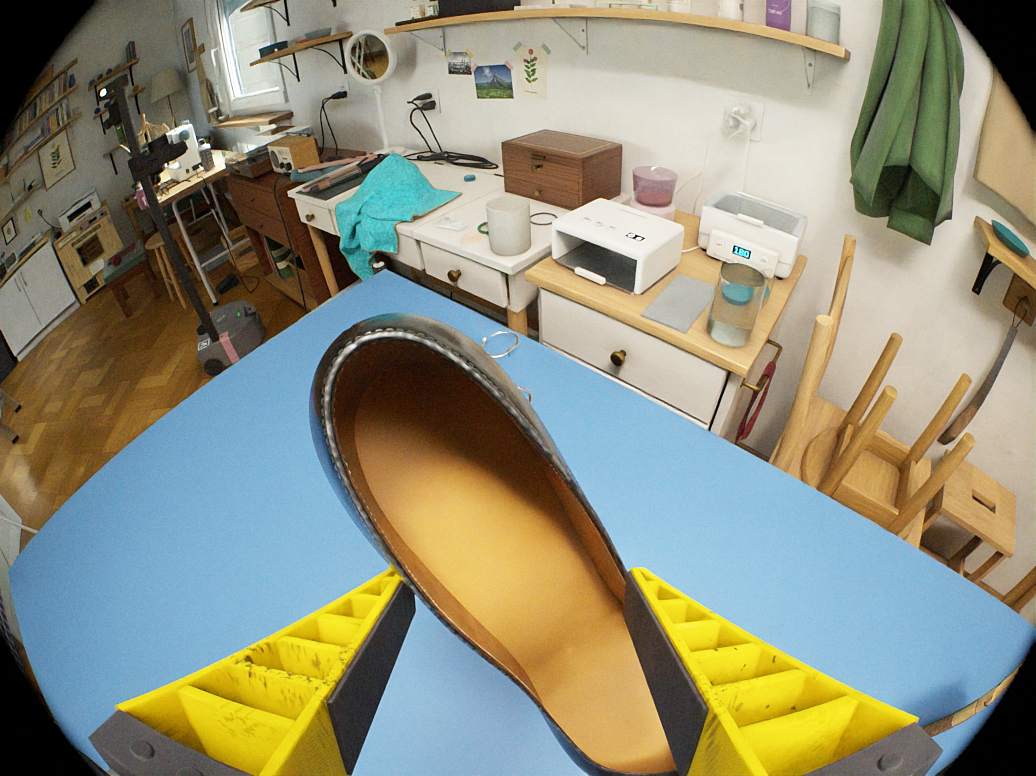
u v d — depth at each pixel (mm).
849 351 915
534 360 707
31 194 2018
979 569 661
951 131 393
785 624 394
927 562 401
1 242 1869
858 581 410
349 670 69
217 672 59
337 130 1777
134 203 2847
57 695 262
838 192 738
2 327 1945
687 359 688
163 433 637
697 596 433
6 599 760
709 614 90
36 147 1707
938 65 336
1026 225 417
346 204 1130
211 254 2742
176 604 428
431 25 935
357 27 1299
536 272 813
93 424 1657
